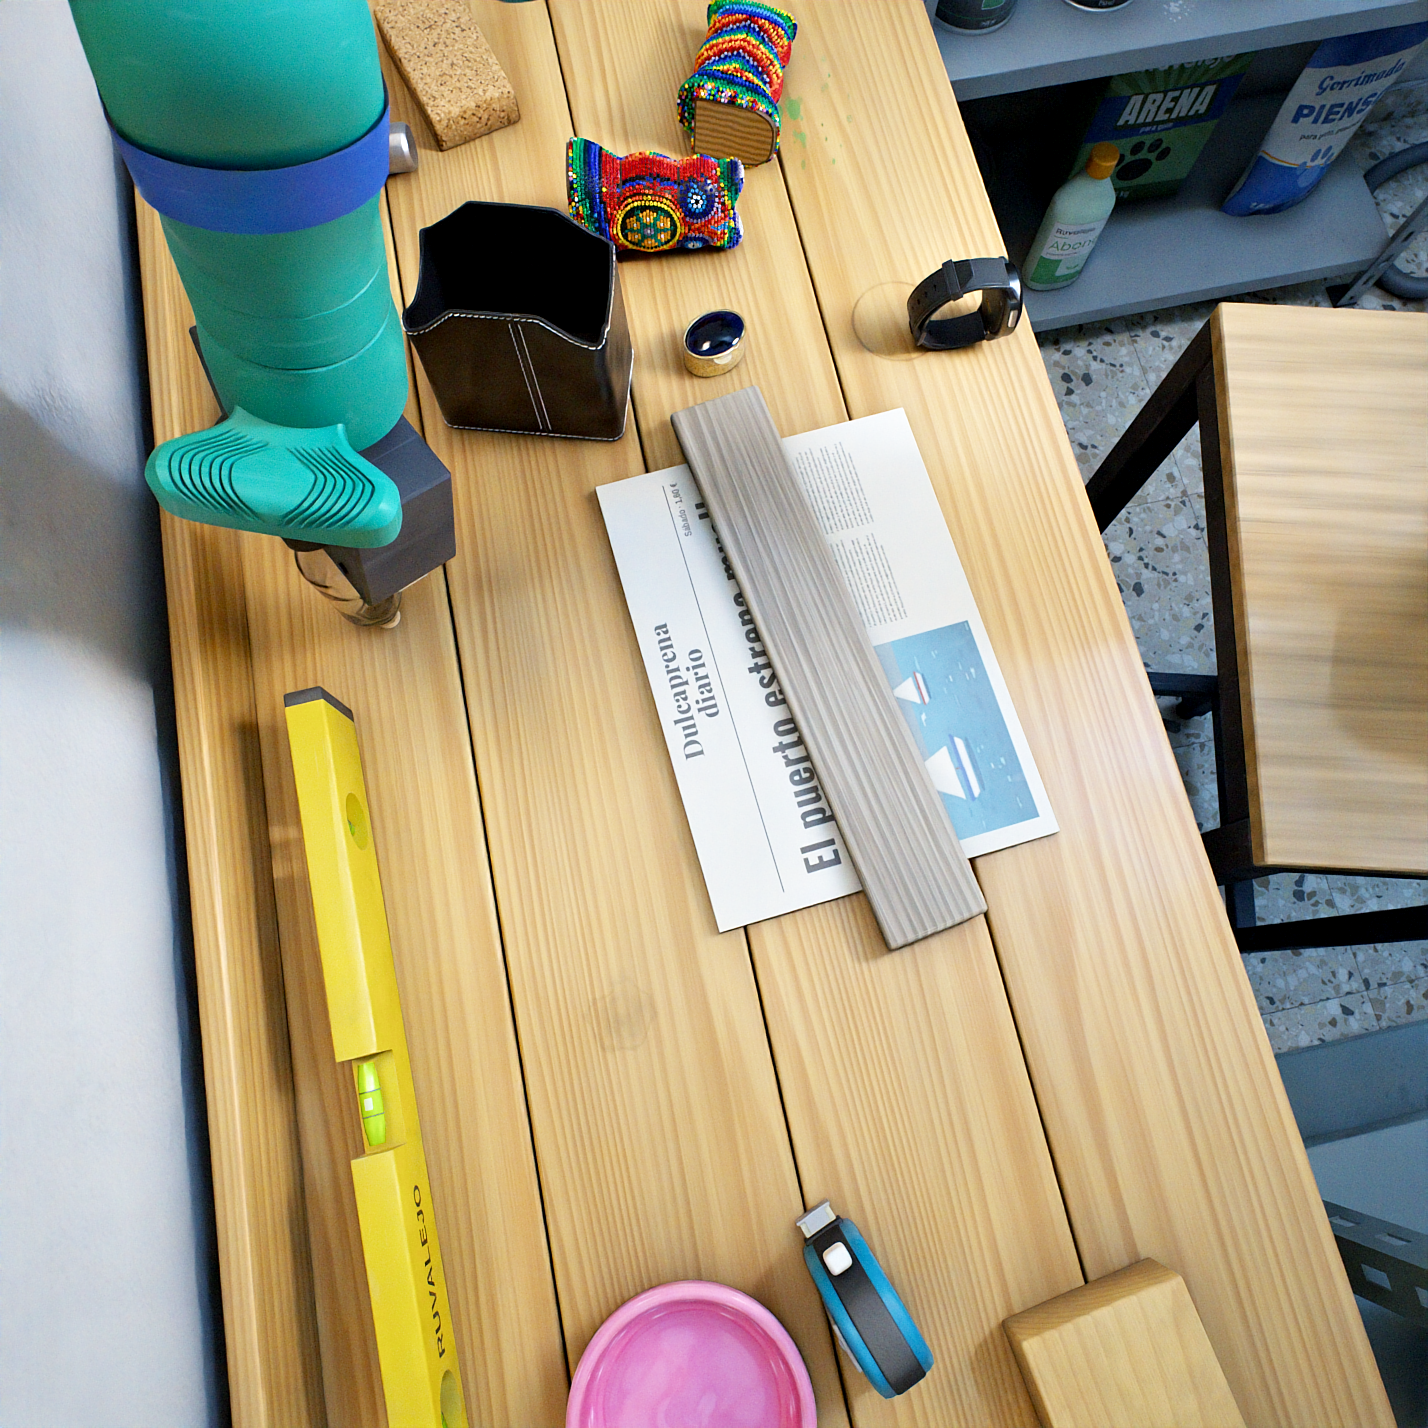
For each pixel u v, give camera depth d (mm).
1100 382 1698
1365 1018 1440
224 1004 501
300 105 250
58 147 567
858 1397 521
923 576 629
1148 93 1430
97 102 630
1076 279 1608
